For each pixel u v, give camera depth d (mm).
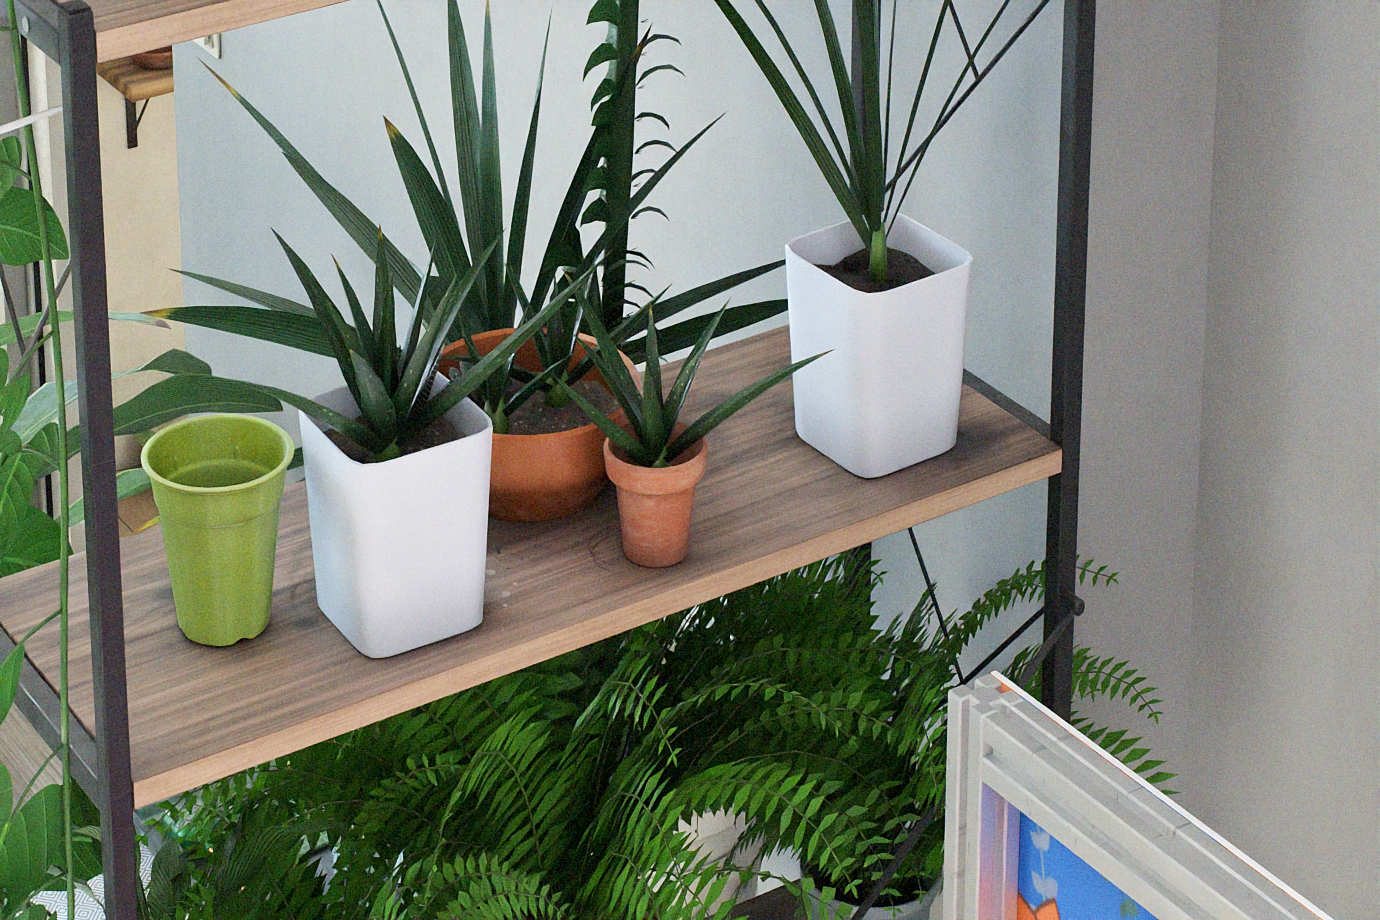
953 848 2459
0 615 2641
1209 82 3028
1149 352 3068
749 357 2993
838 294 2759
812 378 2819
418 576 2558
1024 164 3037
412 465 2525
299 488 2807
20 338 2465
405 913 2716
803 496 2770
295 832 2676
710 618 3016
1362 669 2981
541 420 2772
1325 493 2989
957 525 3214
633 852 2625
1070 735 2377
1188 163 3038
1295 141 2954
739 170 3456
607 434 2620
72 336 5868
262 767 2778
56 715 2515
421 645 2578
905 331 2760
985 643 3203
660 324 3642
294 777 2793
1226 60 3017
